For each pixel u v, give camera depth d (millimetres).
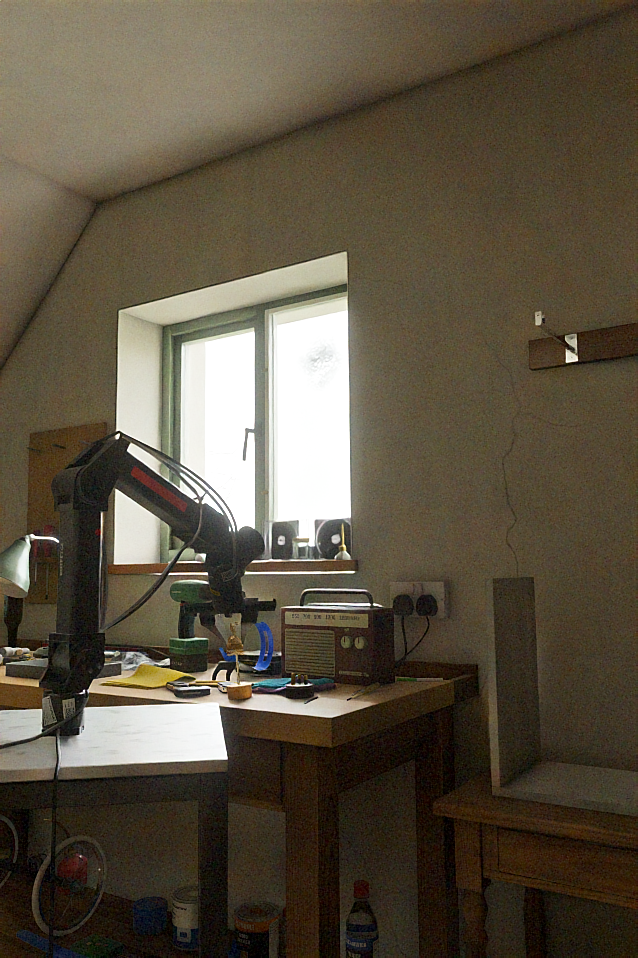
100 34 1910
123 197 2720
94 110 2224
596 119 1859
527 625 1691
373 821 2012
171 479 2791
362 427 2129
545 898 1769
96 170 2556
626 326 1761
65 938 2035
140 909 2059
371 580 2075
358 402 2143
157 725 1226
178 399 2820
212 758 1006
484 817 1412
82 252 2811
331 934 1386
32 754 1039
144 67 2037
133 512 2679
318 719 1347
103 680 1819
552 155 1909
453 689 1752
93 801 975
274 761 1442
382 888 1983
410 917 1936
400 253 2113
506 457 1906
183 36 1920
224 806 996
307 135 2315
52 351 2853
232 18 1860
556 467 1839
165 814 2382
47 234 2742
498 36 1933
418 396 2047
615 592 1745
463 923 1864
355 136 2223
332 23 1880
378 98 2182
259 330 2618
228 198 2460
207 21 1869
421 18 1867
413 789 1961
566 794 1447
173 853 2353
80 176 2594
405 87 2133
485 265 1978
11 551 2234
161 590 2469
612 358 1781
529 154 1941
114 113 2240
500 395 1928
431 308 2049
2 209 2580
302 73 2068
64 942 2013
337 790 1434
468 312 1992
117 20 1862
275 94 2158
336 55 1998
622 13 1848
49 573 2734
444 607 1926
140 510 2706
